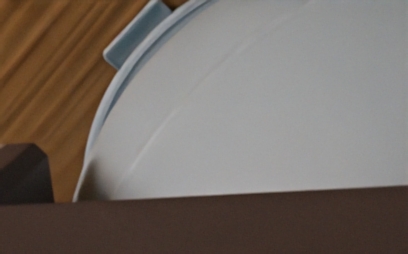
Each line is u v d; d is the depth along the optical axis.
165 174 0.089
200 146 0.087
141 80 0.109
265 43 0.091
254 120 0.084
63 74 0.145
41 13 0.139
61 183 0.155
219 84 0.091
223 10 0.106
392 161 0.075
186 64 0.099
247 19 0.098
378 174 0.075
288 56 0.088
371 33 0.085
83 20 0.142
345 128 0.079
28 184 0.090
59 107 0.148
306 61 0.086
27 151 0.096
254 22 0.096
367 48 0.084
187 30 0.111
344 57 0.084
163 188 0.088
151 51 0.147
